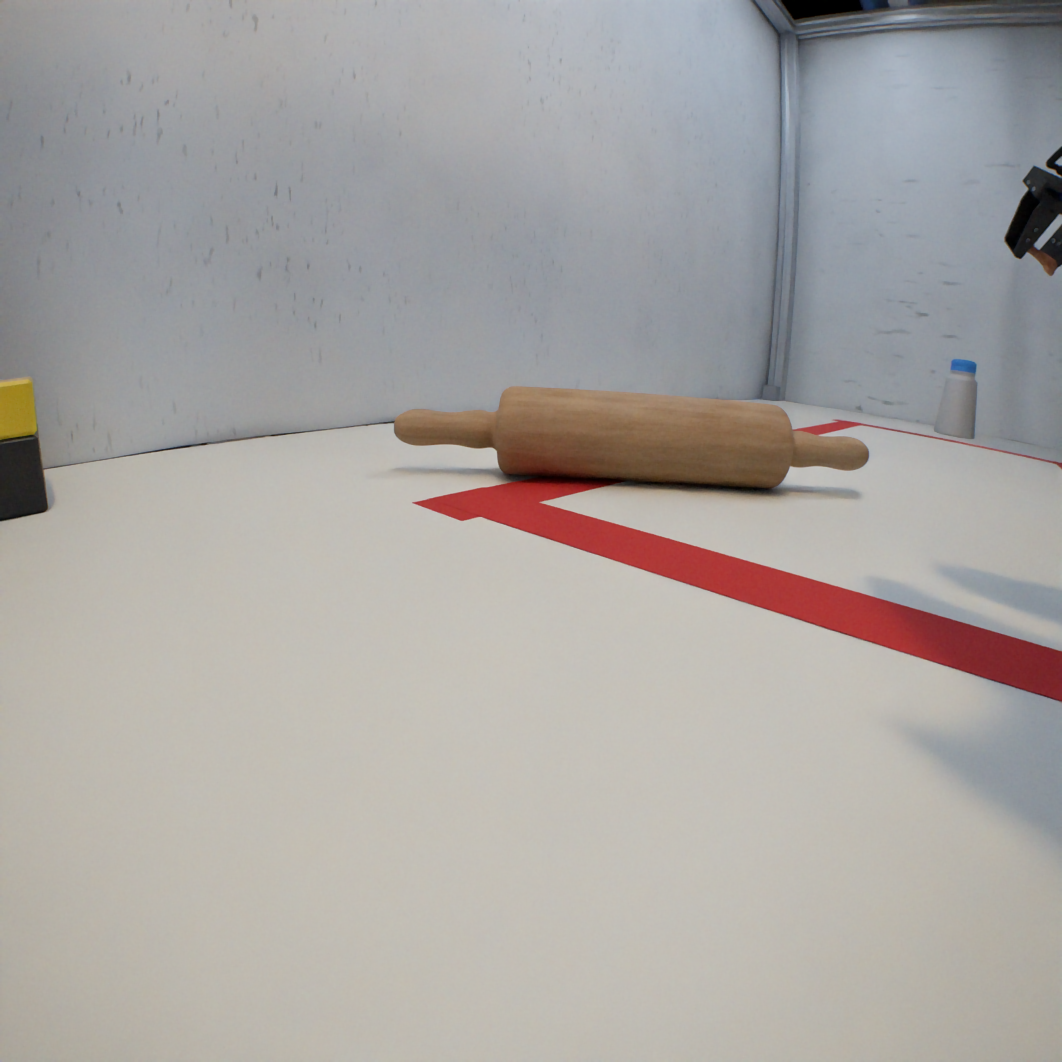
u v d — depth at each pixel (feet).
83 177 0.759
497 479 0.857
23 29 0.572
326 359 1.261
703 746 0.283
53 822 0.183
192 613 0.390
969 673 0.341
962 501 0.896
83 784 0.210
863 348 2.981
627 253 2.032
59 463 0.865
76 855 0.171
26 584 0.401
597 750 0.280
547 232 1.708
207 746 0.254
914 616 0.433
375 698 0.313
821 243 2.997
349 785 0.243
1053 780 0.225
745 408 0.825
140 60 0.757
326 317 1.233
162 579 0.442
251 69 0.930
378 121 1.190
